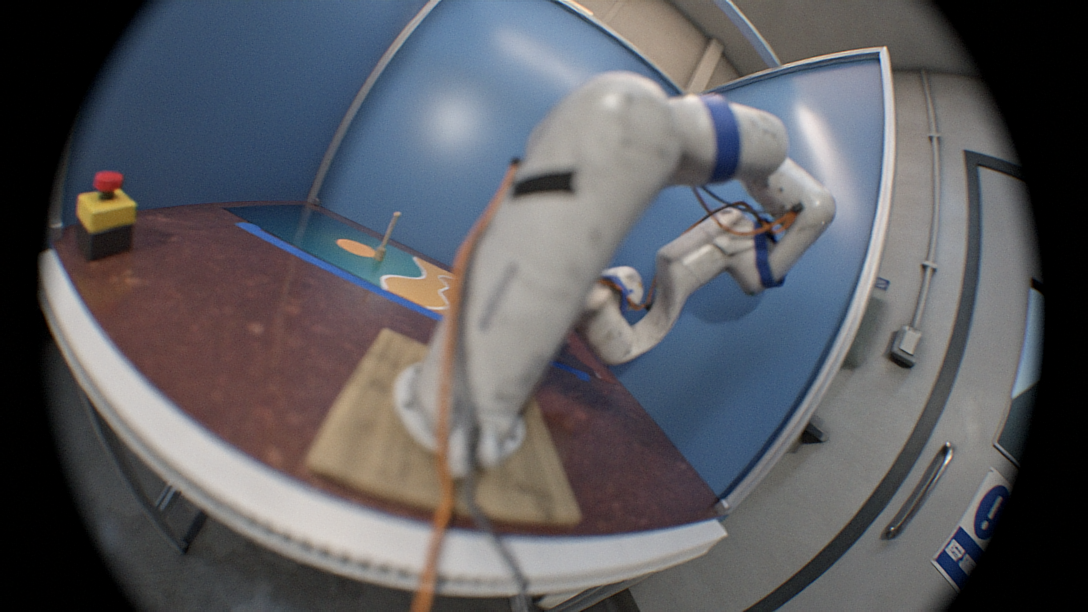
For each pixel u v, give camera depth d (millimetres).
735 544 522
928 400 205
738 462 320
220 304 157
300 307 245
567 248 166
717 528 248
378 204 718
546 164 158
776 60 387
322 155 586
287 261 303
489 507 160
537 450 247
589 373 584
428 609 476
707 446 381
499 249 172
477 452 193
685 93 776
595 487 249
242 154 288
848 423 410
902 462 219
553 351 203
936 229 216
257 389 133
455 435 165
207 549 191
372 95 589
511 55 641
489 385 186
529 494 189
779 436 270
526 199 165
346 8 267
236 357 136
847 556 226
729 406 379
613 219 168
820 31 377
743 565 459
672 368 524
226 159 252
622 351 426
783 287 359
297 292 263
